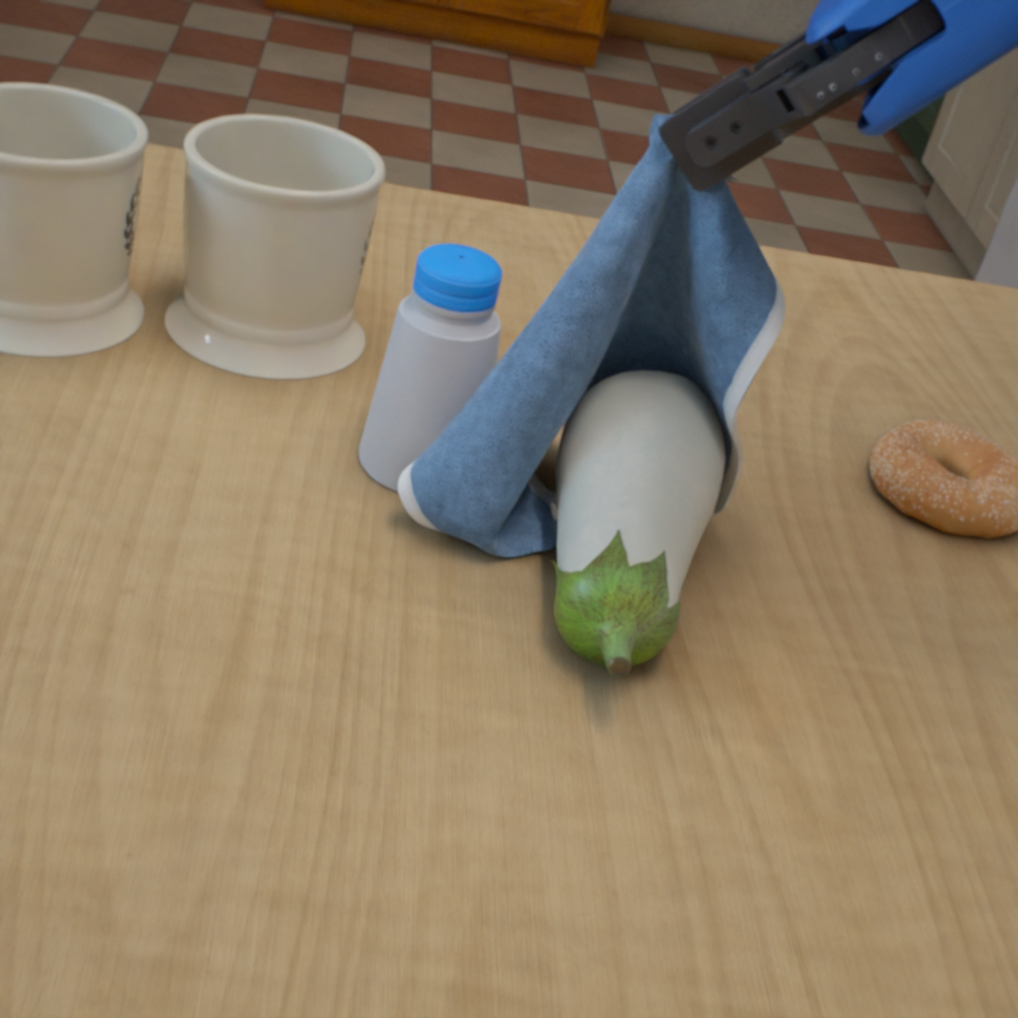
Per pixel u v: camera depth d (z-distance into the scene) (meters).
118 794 0.501
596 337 0.620
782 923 0.512
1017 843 0.569
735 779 0.568
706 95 0.579
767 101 0.561
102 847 0.481
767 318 0.609
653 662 0.617
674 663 0.619
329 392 0.746
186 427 0.694
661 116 0.598
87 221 0.696
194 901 0.470
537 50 3.805
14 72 3.034
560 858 0.516
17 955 0.441
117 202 0.704
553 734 0.568
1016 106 2.927
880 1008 0.489
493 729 0.564
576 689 0.593
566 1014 0.463
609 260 0.608
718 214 0.600
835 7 0.519
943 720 0.623
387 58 3.577
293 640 0.584
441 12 3.738
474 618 0.618
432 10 3.734
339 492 0.675
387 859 0.500
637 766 0.563
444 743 0.552
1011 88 2.960
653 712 0.591
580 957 0.482
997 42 0.506
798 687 0.622
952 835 0.566
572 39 3.793
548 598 0.639
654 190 0.602
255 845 0.494
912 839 0.559
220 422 0.703
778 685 0.621
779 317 0.612
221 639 0.576
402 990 0.458
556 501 0.668
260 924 0.468
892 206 3.414
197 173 0.706
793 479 0.765
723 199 0.600
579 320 0.613
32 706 0.527
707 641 0.636
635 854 0.525
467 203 0.982
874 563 0.714
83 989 0.436
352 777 0.529
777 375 0.861
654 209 0.607
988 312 1.003
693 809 0.549
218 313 0.740
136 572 0.599
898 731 0.611
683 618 0.647
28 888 0.462
